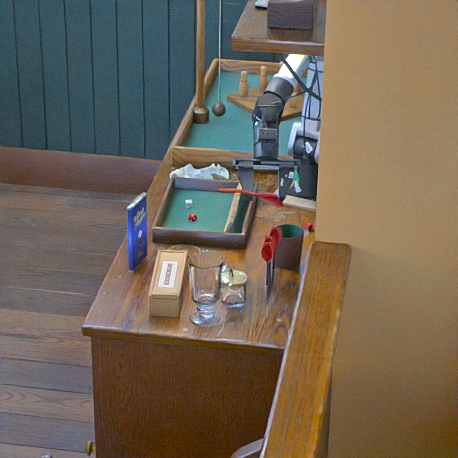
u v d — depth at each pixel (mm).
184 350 2895
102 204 5105
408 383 2351
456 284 2241
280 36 2468
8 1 4906
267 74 4100
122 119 5054
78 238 4871
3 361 4180
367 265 2253
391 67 2080
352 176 2180
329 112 2134
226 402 2941
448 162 2139
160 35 4866
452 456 2408
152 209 3364
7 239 4861
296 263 3108
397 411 2383
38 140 5158
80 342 4277
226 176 3521
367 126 2134
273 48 2462
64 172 5184
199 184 3430
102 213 5041
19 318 4398
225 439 2989
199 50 3689
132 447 3046
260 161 3057
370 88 2102
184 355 2901
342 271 2158
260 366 2880
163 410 2981
